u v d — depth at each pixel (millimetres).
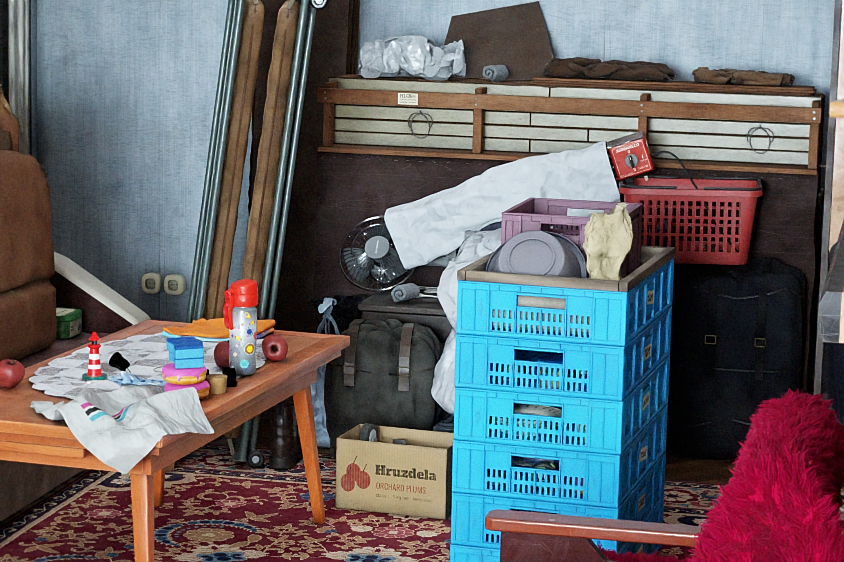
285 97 6192
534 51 7174
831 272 1546
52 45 7726
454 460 5056
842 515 4232
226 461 6390
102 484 6093
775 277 6489
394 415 6311
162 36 7627
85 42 7696
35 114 7764
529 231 5069
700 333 6521
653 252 5432
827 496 3049
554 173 6571
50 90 7754
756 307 6468
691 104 6681
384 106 7039
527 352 5485
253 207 6219
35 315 5877
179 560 5380
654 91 6817
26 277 5803
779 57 7149
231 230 6221
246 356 5140
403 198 6951
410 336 6322
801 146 6737
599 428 4942
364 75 7058
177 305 7770
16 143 6019
